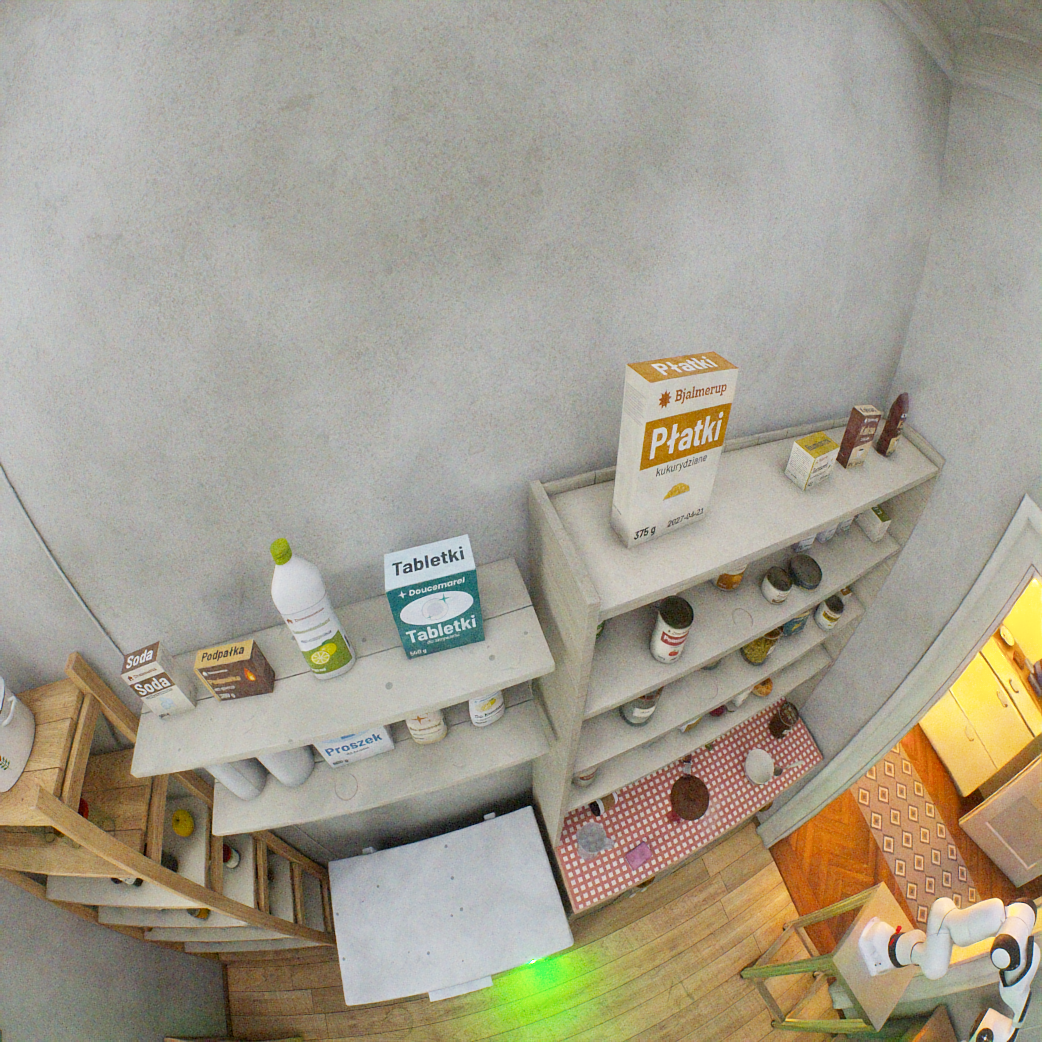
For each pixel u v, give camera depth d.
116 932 1.011
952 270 0.650
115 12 0.158
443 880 1.413
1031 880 1.106
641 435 0.580
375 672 0.741
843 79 0.423
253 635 0.801
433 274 0.544
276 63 0.306
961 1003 0.577
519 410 0.718
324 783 0.904
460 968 1.197
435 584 0.664
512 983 1.727
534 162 0.483
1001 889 1.223
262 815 0.841
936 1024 0.610
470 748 0.962
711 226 0.596
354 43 0.324
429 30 0.339
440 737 0.966
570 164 0.495
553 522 0.712
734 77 0.432
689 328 0.711
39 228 0.263
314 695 0.711
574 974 1.737
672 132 0.486
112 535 0.568
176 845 0.955
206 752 0.627
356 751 0.918
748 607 0.956
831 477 0.820
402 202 0.472
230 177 0.370
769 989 1.487
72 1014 0.571
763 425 0.919
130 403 0.472
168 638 0.739
